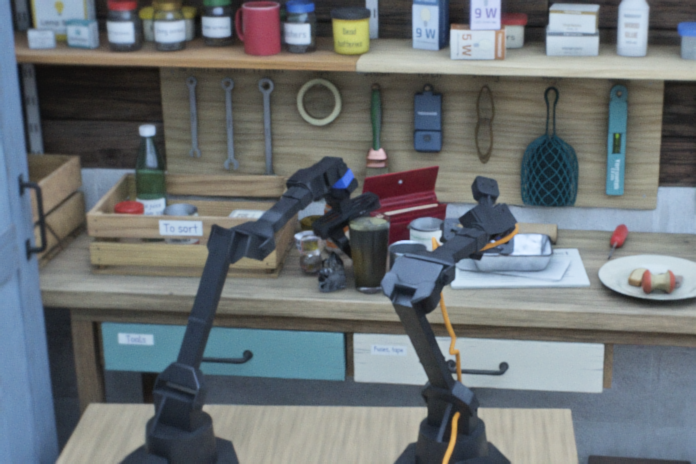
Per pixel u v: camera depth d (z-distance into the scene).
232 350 2.851
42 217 2.661
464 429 2.462
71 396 3.489
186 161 3.214
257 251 2.542
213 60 2.880
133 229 2.859
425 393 2.461
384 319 2.771
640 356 3.285
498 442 2.612
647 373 3.299
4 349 2.616
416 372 2.825
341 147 3.163
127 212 2.898
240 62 2.875
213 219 2.839
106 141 3.236
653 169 3.105
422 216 3.035
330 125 3.147
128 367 2.890
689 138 3.090
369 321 2.798
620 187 3.079
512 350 2.785
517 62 2.848
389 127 3.134
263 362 2.853
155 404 2.500
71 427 3.515
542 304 2.752
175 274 2.891
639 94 3.049
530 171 3.085
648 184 3.118
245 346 2.844
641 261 2.926
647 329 2.720
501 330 2.775
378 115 3.095
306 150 3.174
